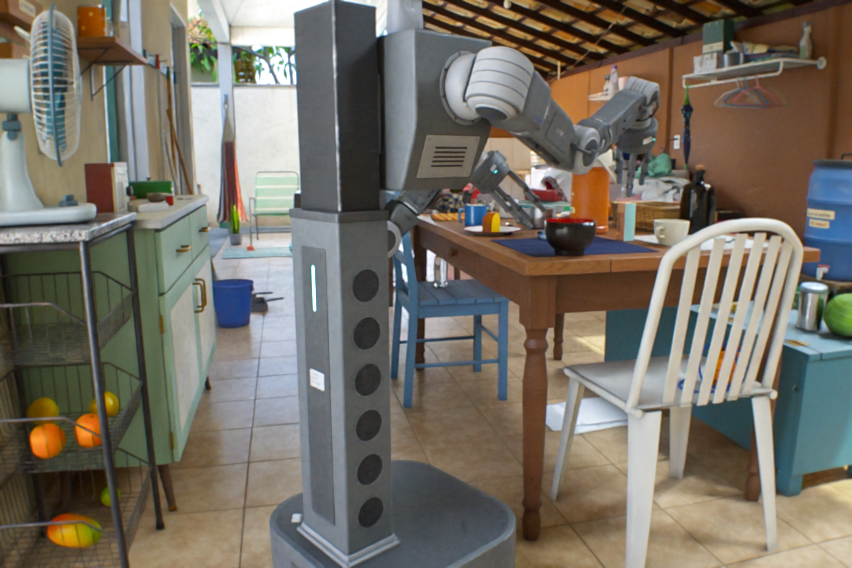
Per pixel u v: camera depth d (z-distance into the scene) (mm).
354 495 1179
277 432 2397
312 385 1201
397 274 2889
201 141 9496
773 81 4615
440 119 1113
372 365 1166
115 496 1306
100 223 1326
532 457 1651
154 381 1731
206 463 2149
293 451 2240
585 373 1743
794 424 1845
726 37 4916
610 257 1550
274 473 2083
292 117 9727
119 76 3398
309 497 1270
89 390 1695
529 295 1560
